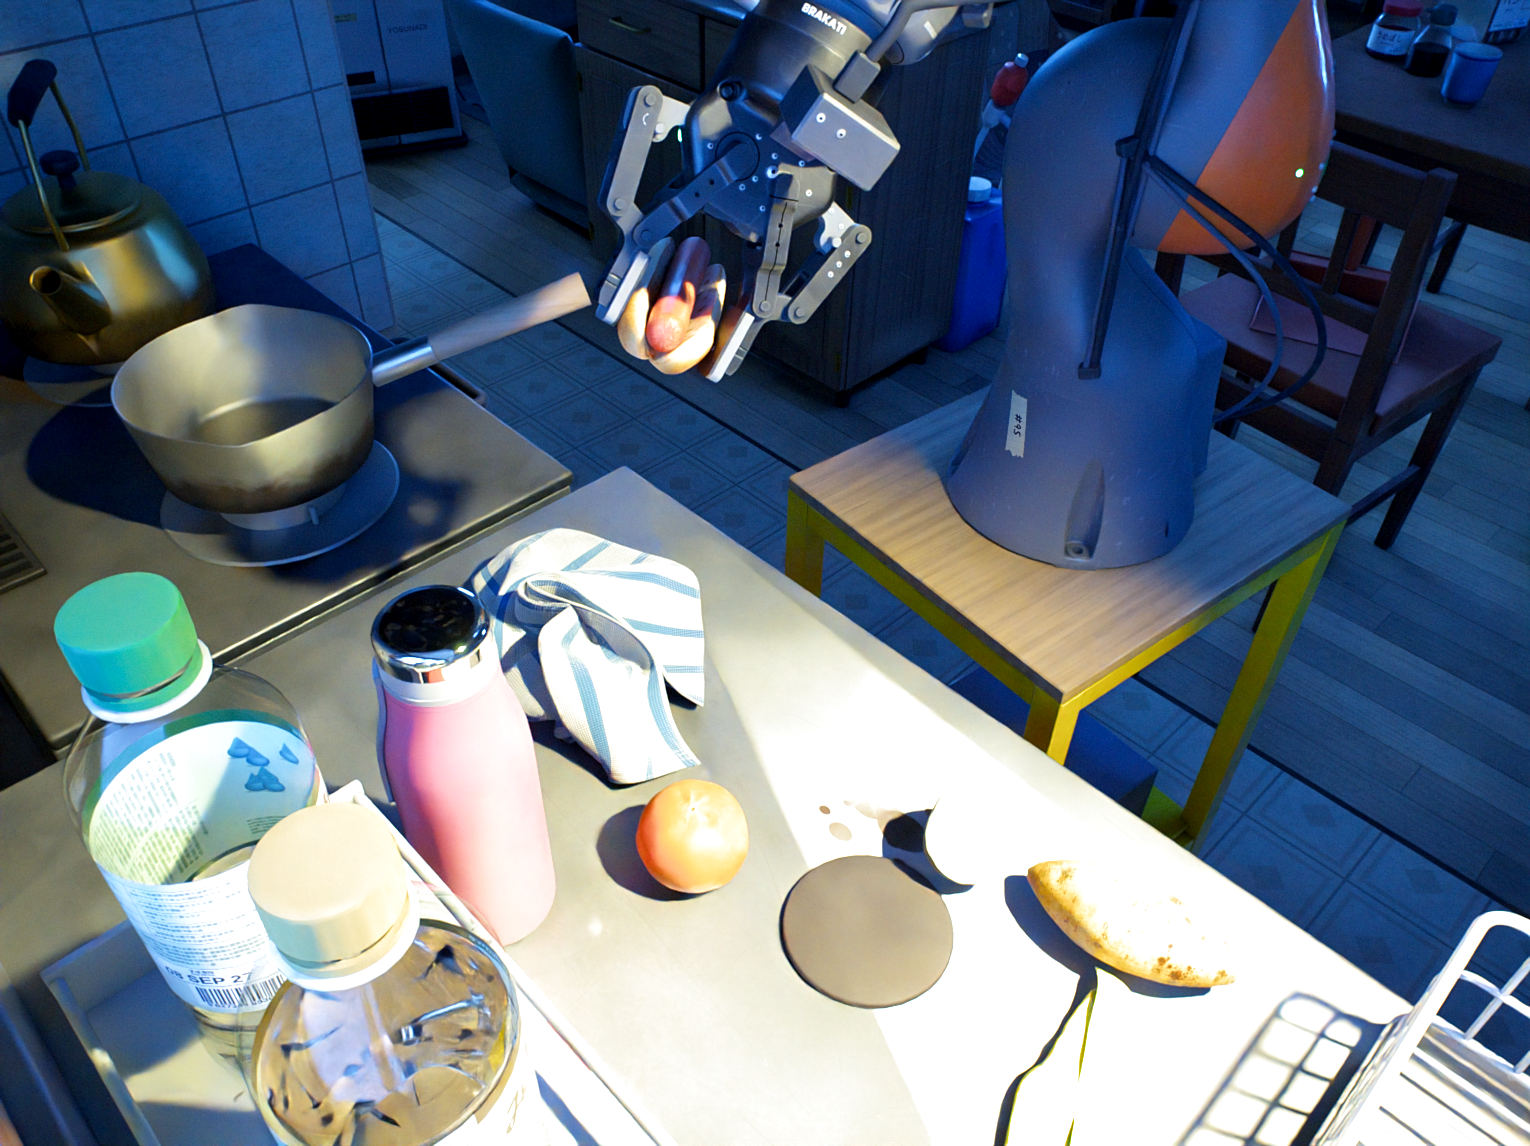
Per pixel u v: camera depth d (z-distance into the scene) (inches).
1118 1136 22.73
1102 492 42.44
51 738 30.22
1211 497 47.05
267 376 38.63
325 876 9.85
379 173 131.22
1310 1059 24.25
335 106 51.70
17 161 44.25
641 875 27.32
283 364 38.48
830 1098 23.53
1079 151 36.01
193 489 33.82
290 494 34.33
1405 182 58.79
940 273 96.17
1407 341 74.00
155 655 12.08
